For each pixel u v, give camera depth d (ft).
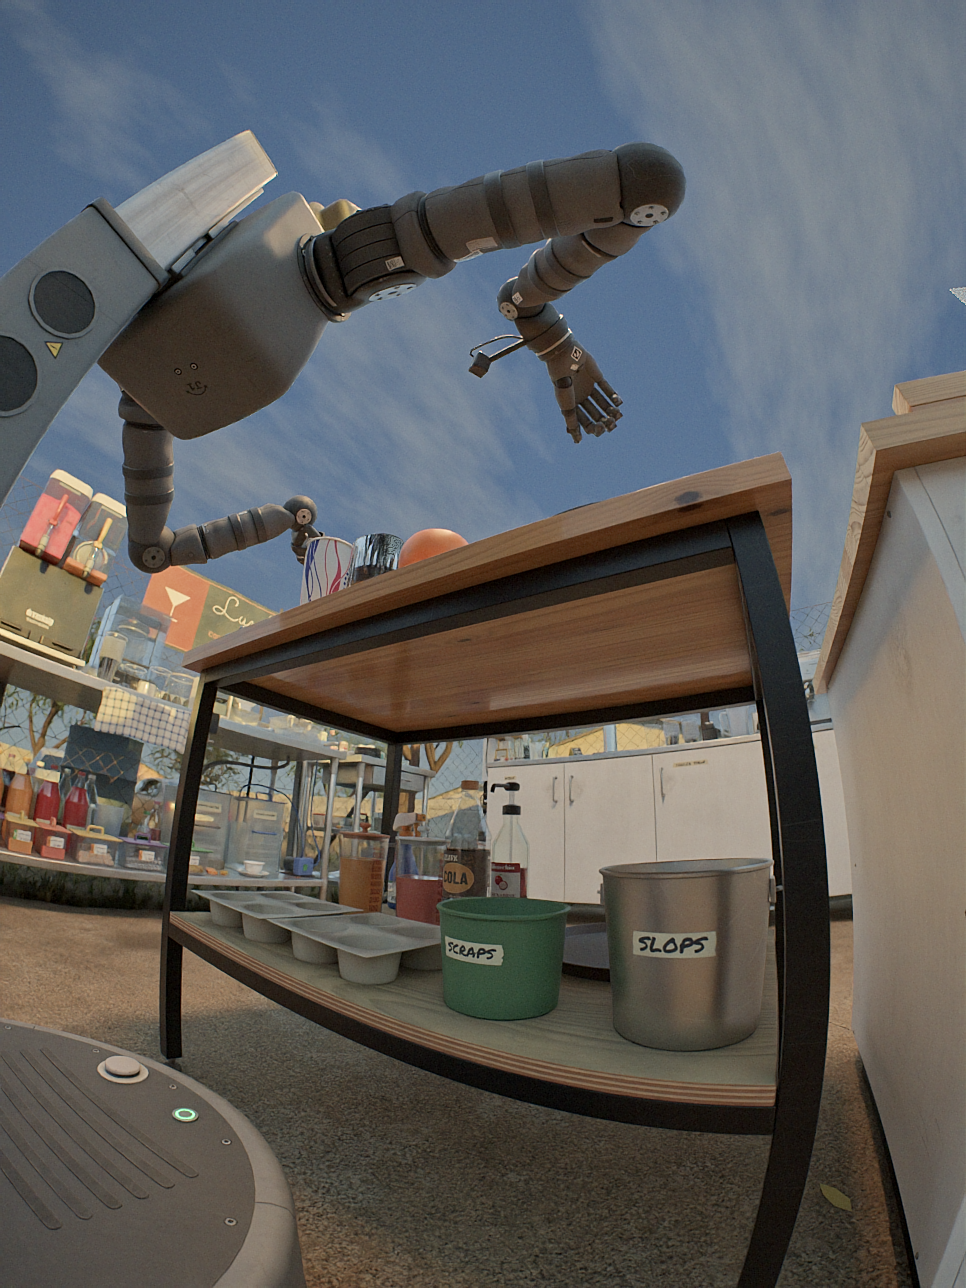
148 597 7.072
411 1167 1.284
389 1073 2.158
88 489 4.852
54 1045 0.746
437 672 2.456
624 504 1.284
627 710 2.935
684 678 2.467
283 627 2.005
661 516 1.229
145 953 3.348
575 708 3.048
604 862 7.071
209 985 3.037
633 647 2.082
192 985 2.938
